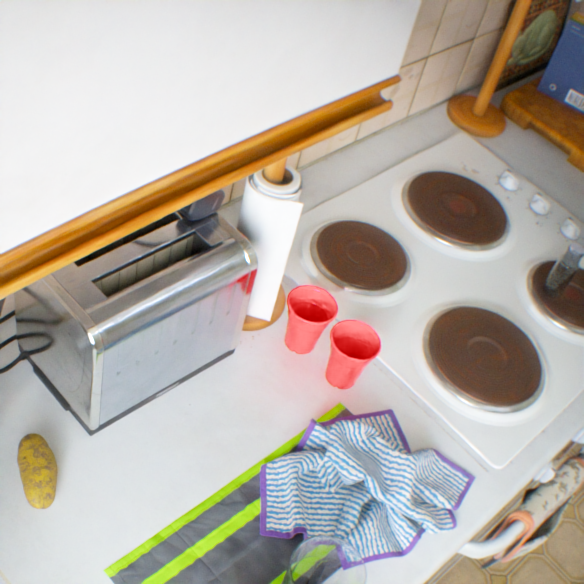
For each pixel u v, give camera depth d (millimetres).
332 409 1131
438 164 1446
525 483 1097
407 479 1007
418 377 1165
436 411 1136
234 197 1343
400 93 1445
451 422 1126
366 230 1304
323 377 1161
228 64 595
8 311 1173
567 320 1235
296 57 641
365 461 1034
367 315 1222
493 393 1141
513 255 1328
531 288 1273
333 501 1048
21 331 1089
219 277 994
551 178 1474
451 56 1465
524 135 1545
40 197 573
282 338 1194
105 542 1001
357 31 667
